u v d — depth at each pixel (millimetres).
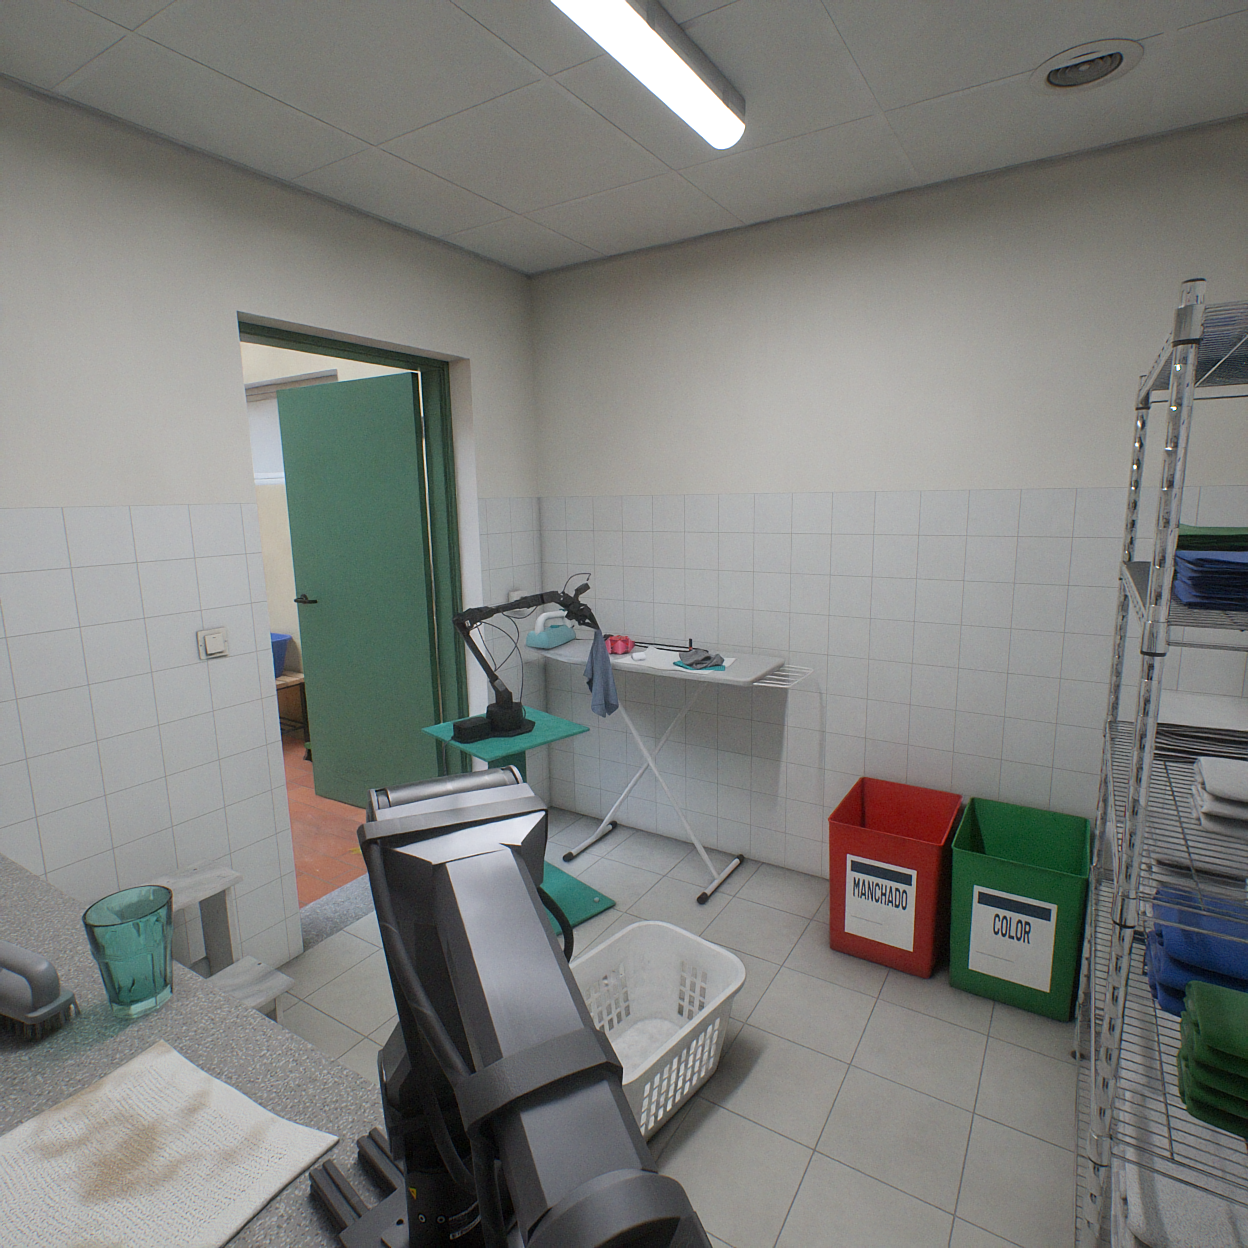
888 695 2626
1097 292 2124
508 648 3230
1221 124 1927
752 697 2914
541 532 3351
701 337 2792
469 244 2763
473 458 2972
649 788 3252
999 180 2208
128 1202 626
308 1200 629
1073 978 2045
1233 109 1867
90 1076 769
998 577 2378
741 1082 1885
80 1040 821
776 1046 2005
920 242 2347
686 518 2946
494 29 1493
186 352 2001
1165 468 921
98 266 1812
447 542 3064
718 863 2999
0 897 1124
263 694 2268
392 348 2682
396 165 2096
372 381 3092
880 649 2616
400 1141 512
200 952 2161
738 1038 2037
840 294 2501
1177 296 2030
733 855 3063
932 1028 2061
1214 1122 1093
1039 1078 1880
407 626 3220
